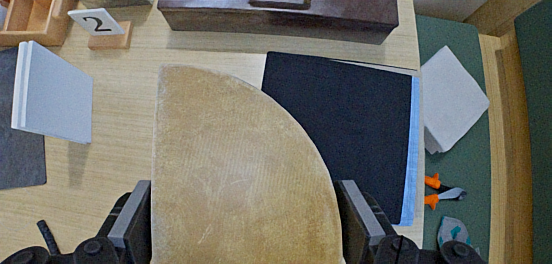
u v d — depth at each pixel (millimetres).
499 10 786
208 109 115
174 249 95
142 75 352
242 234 100
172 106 114
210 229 99
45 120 247
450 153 642
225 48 363
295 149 114
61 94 276
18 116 218
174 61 357
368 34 347
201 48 361
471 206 625
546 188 533
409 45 378
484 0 722
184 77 119
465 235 606
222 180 106
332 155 344
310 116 350
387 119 355
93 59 351
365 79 361
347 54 370
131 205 94
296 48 367
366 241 88
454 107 592
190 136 110
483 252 608
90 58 351
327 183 111
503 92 742
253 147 112
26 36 317
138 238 88
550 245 508
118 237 79
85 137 321
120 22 349
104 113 341
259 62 362
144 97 347
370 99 358
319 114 351
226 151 110
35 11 352
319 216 106
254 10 308
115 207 98
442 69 604
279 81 354
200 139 110
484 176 638
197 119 113
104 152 334
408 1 389
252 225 101
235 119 115
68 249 311
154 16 365
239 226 101
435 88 596
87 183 326
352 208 101
